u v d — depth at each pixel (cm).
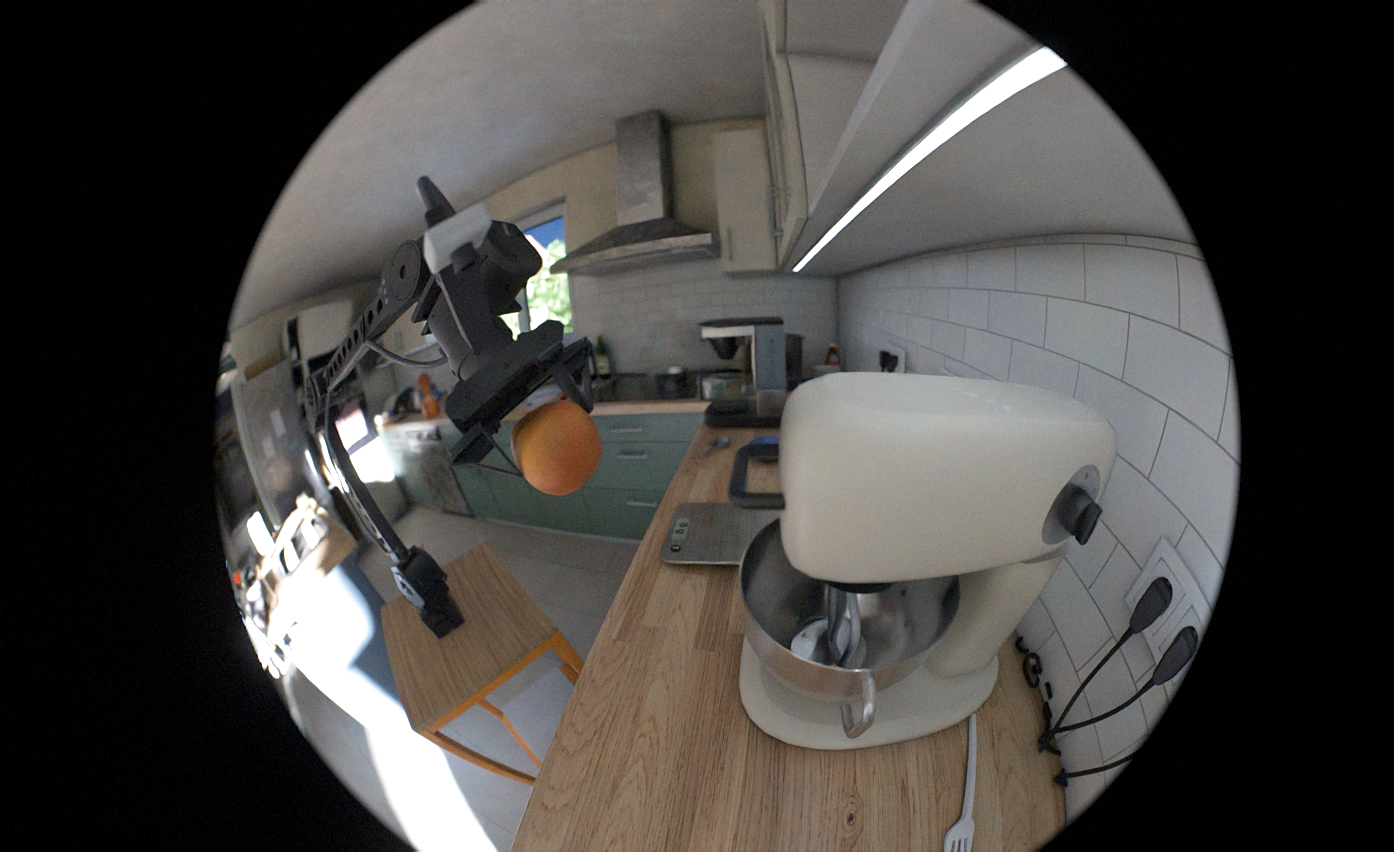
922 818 11.2
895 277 78.9
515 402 24.8
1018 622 20.5
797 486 17.0
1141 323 9.7
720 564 50.2
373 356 186.9
